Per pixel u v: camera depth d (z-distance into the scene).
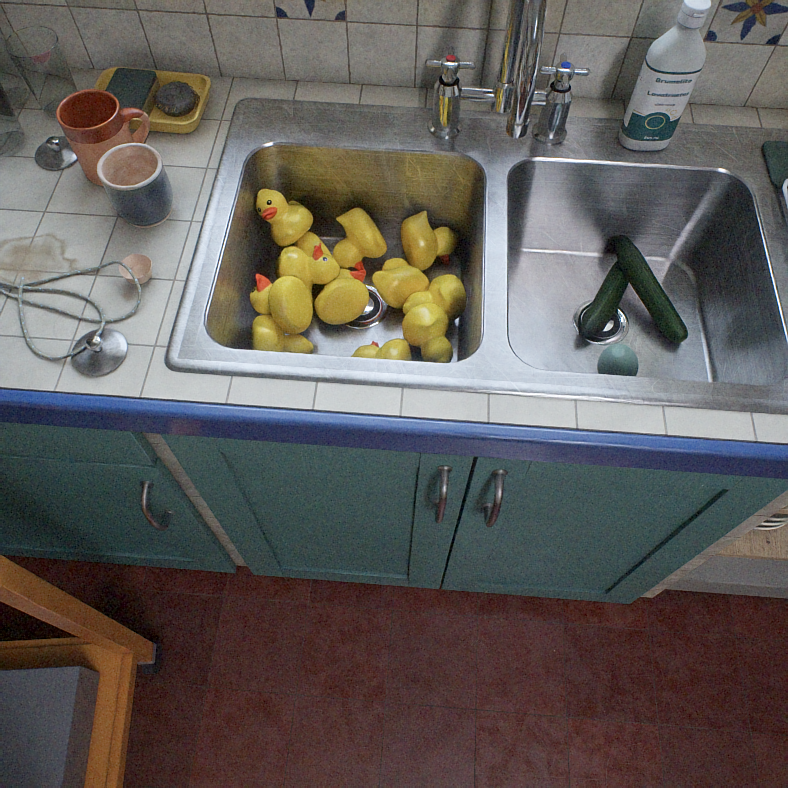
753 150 1.044
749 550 1.297
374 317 1.116
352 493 1.063
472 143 1.045
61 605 1.047
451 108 1.008
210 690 1.502
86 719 1.241
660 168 1.030
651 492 0.970
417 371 0.848
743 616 1.589
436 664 1.532
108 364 0.843
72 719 1.186
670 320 1.077
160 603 1.591
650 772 1.434
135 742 1.452
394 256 1.178
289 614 1.582
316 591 1.608
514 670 1.528
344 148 1.042
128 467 1.016
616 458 0.829
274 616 1.579
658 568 1.256
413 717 1.480
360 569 1.449
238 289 1.013
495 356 0.860
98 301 0.898
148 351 0.861
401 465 0.934
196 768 1.429
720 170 1.025
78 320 0.883
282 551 1.375
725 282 1.056
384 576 1.457
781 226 0.969
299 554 1.384
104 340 0.859
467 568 1.352
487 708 1.489
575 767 1.437
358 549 1.323
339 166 1.071
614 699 1.501
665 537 1.131
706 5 0.858
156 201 0.921
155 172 0.897
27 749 1.159
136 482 1.069
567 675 1.524
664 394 0.834
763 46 1.006
